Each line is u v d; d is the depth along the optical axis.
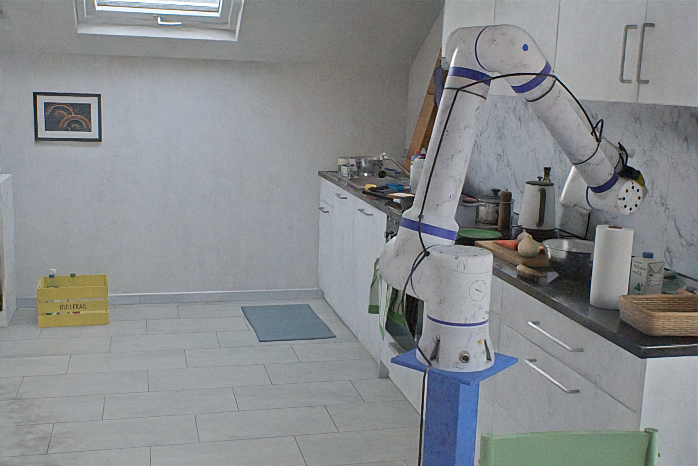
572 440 1.604
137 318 5.062
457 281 1.980
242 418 3.637
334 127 5.492
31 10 4.562
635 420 2.014
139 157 5.211
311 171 5.509
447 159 2.150
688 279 2.683
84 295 4.847
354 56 5.343
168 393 3.890
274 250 5.547
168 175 5.277
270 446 3.370
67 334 4.706
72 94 5.021
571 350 2.241
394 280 2.200
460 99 2.143
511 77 2.073
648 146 2.920
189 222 5.367
